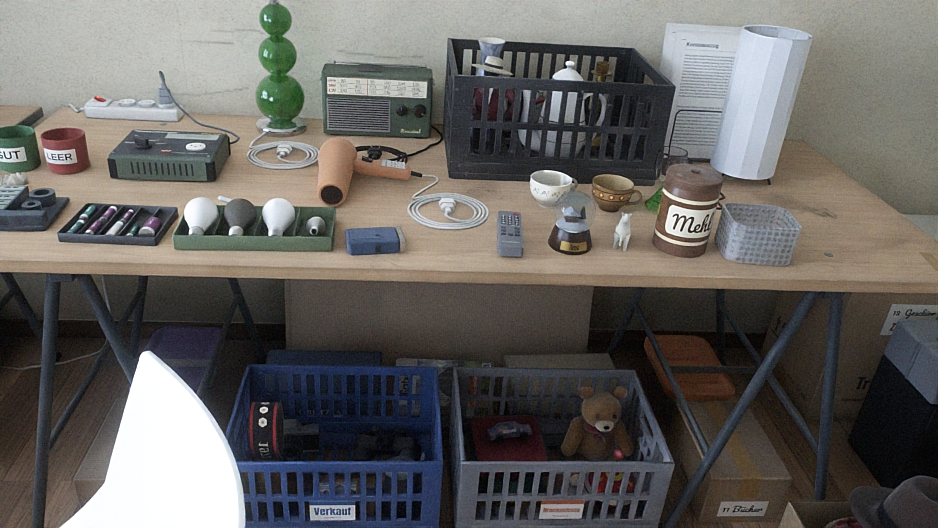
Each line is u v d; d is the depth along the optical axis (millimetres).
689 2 1955
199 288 2272
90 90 1958
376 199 1562
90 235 1308
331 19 1913
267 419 1614
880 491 1641
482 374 1939
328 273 1309
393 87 1826
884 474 1963
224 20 1896
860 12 1999
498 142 1649
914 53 2065
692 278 1367
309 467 1601
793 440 2126
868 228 1606
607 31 1977
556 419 2032
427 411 1987
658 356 2020
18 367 2172
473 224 1484
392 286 2210
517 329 2287
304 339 2240
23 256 1263
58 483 1805
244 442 1826
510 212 1505
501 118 1623
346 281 2194
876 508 1579
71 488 1794
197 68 1950
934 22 2026
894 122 2163
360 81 1813
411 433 2020
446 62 1895
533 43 1886
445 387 2100
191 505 800
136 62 1932
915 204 2302
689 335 2309
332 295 2204
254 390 1913
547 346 2313
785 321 2329
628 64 1929
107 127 1820
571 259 1389
